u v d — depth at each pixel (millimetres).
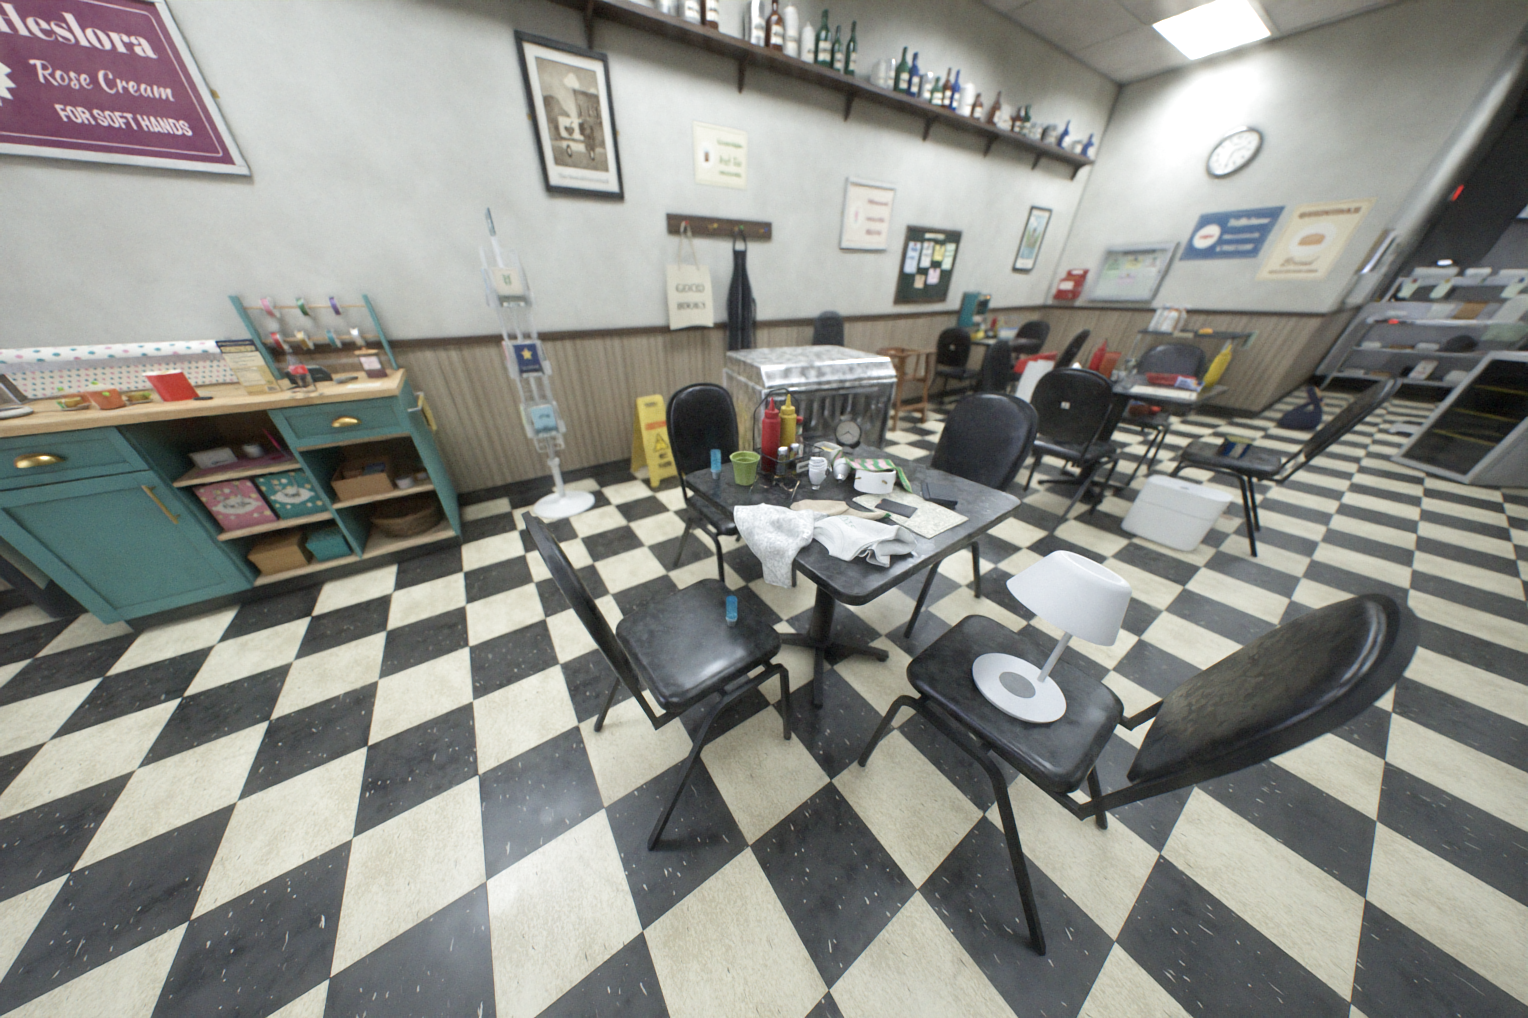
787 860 1032
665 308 2858
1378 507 2643
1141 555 2187
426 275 2122
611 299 2647
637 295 2721
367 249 1970
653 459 2927
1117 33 3531
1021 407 1514
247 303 1843
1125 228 4725
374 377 1955
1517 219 5490
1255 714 544
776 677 1515
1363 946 893
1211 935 909
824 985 847
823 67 2591
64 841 1075
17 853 1053
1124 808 1131
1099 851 1045
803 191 3029
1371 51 3292
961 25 3130
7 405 1537
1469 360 4871
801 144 2870
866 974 860
